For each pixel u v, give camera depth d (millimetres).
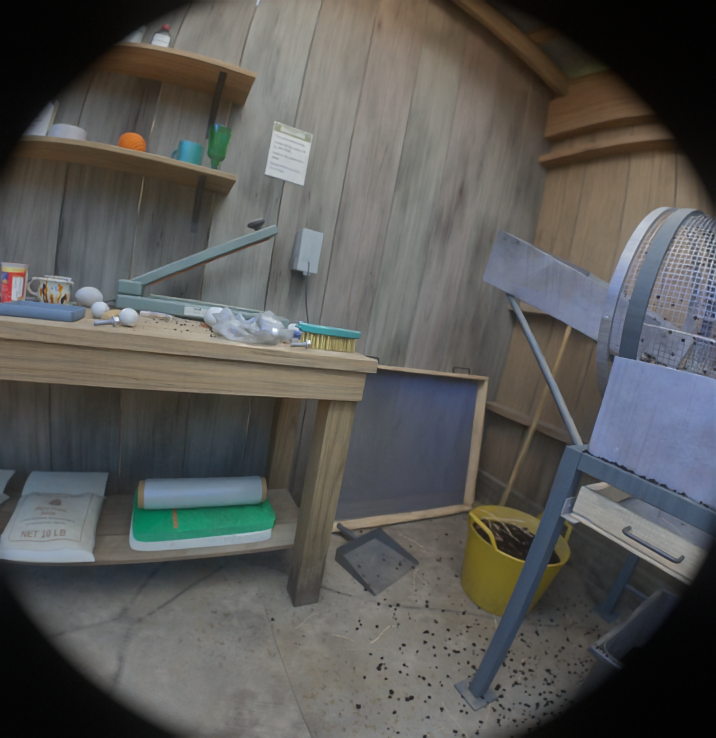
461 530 1778
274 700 799
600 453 706
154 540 987
